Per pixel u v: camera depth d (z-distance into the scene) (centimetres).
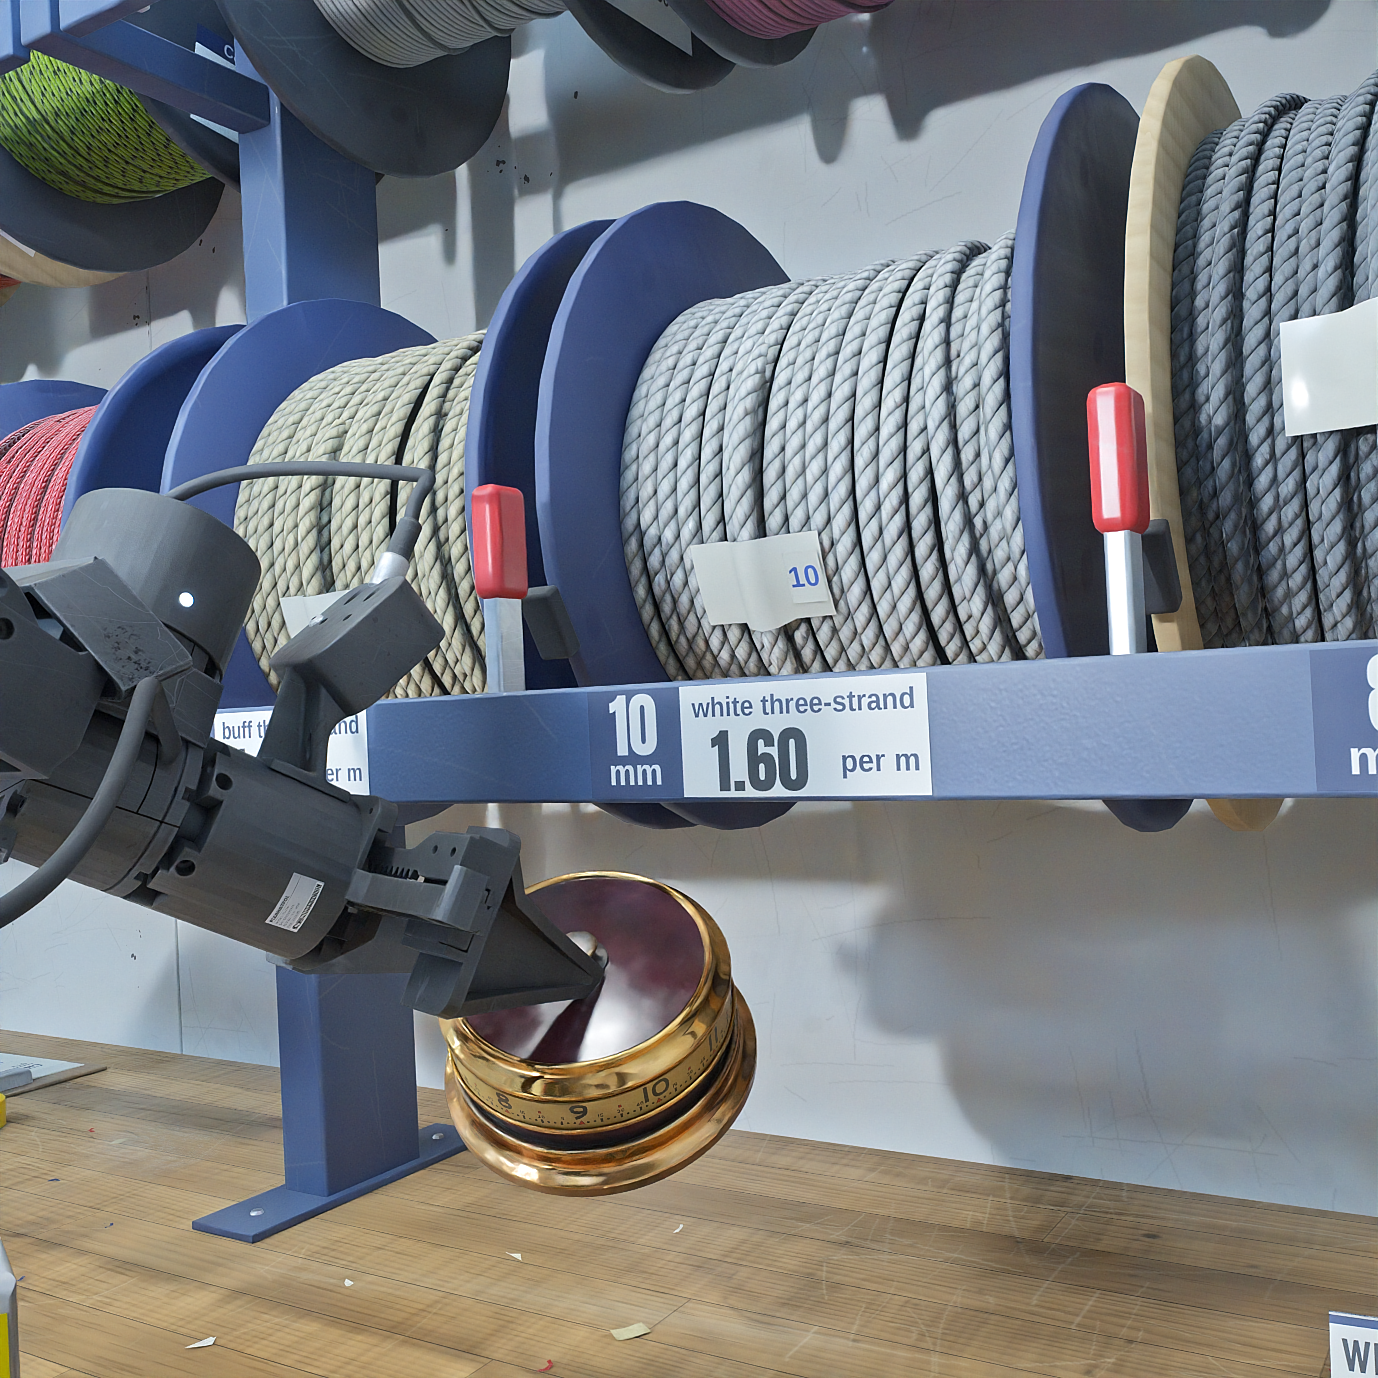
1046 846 80.6
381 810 46.2
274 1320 65.7
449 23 79.3
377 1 78.2
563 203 98.1
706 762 47.9
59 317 128.7
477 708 53.3
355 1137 83.1
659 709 48.9
